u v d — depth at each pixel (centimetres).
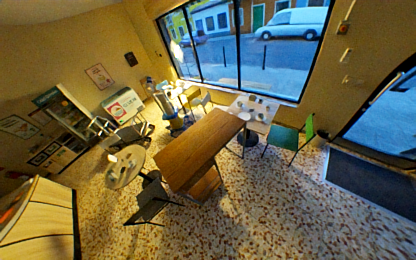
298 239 106.1
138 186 198.9
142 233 144.0
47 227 121.6
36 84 207.6
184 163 104.1
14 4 135.8
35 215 120.4
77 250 129.6
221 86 274.9
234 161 193.6
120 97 329.2
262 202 142.6
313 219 114.3
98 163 264.9
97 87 319.1
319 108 152.2
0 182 208.8
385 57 77.9
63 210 157.5
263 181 160.6
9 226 101.0
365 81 97.3
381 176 116.5
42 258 101.9
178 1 173.2
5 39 164.3
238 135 228.4
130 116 372.8
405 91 82.9
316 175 146.0
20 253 96.3
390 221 91.2
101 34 275.0
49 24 190.1
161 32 281.7
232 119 130.0
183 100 383.5
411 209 93.2
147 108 406.6
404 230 86.6
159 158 114.6
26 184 140.4
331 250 90.4
